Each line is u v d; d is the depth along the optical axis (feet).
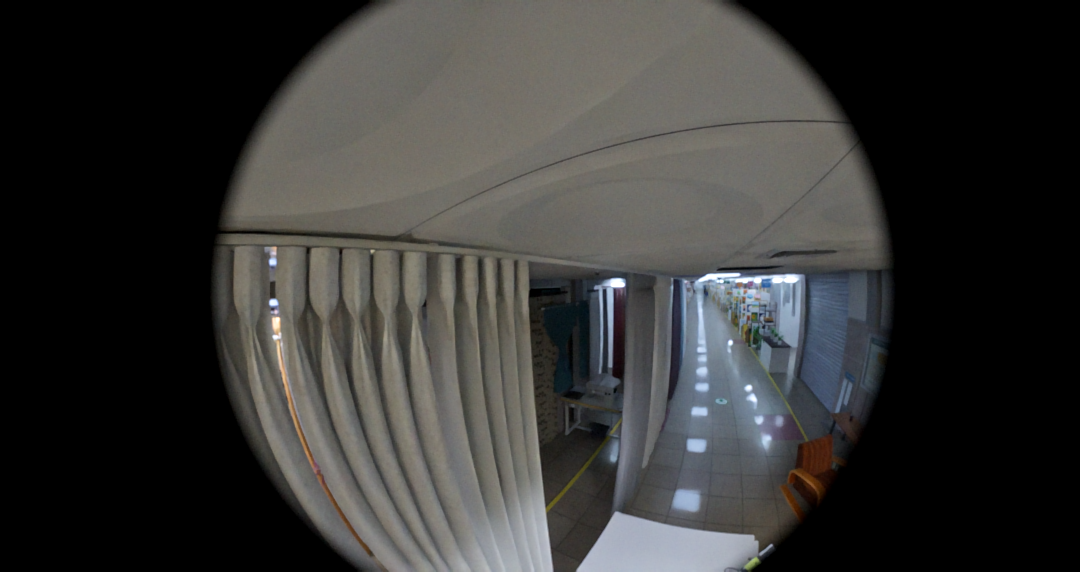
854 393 4.906
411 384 1.324
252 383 0.485
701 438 9.541
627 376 5.379
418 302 1.338
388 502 0.932
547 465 9.215
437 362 1.614
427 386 1.323
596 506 6.500
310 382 0.773
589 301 14.292
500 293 2.065
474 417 1.751
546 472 8.713
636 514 5.798
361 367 1.006
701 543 2.583
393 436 1.166
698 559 2.205
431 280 1.619
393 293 1.194
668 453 9.030
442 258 1.494
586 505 6.603
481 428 1.726
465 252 1.776
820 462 3.600
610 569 2.513
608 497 6.908
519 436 2.048
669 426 11.356
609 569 2.517
